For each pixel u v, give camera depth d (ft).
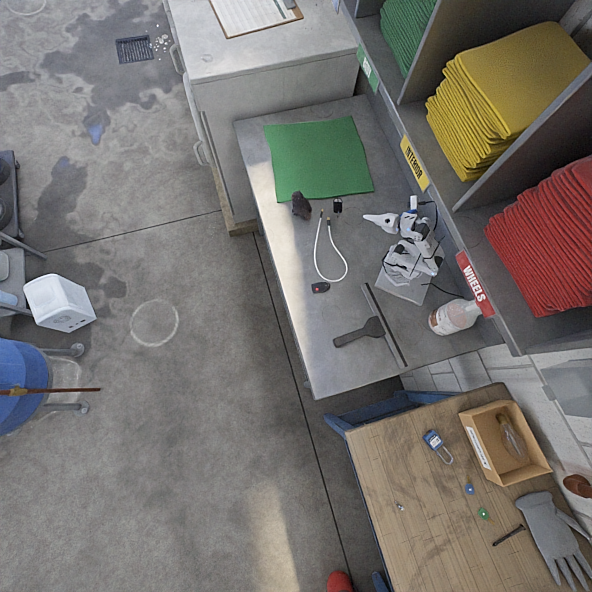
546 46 1.682
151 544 5.011
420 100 2.141
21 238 6.615
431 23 1.666
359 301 3.260
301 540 5.051
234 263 6.569
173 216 6.902
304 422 5.616
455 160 1.935
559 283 1.493
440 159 1.988
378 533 2.678
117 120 7.726
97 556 4.963
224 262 6.573
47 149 7.408
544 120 1.231
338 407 5.705
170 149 7.478
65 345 5.978
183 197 7.060
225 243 6.712
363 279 3.338
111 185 7.133
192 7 3.756
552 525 2.662
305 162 3.792
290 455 5.441
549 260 1.496
